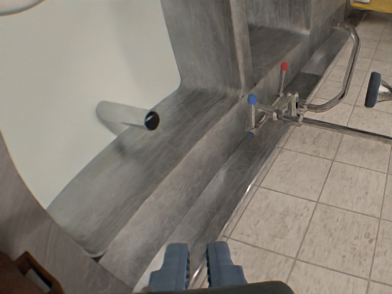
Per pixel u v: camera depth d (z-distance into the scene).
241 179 0.626
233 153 0.686
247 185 0.615
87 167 0.452
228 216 0.552
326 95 0.955
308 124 0.708
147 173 0.461
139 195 0.426
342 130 0.693
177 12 0.534
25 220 0.206
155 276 0.093
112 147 0.497
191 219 0.537
